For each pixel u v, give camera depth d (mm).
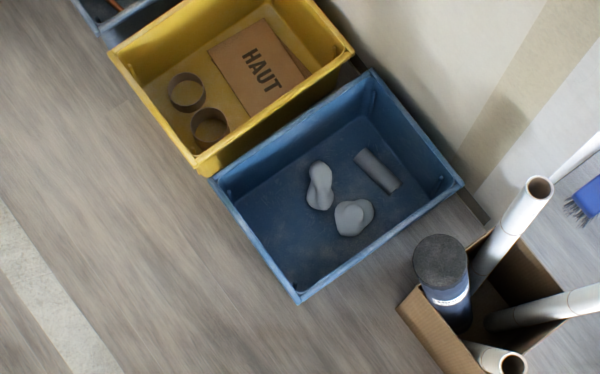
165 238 1926
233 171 1762
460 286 1332
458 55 1465
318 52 1977
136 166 1966
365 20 1751
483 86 1456
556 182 1875
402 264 1912
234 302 1892
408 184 1951
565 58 1170
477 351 1542
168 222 1935
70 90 2009
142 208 1942
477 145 1649
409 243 1923
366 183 1952
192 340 1872
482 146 1630
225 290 1898
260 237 1922
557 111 1284
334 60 1803
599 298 1348
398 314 1886
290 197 1944
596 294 1356
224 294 1896
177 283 1902
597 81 1136
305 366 1859
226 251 1919
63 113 1996
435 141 1845
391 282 1903
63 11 2057
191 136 1978
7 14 2055
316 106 1778
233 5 1968
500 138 1532
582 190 1649
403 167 1960
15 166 1965
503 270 1762
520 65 1294
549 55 1202
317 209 1921
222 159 1888
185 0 1835
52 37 2041
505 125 1479
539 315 1581
